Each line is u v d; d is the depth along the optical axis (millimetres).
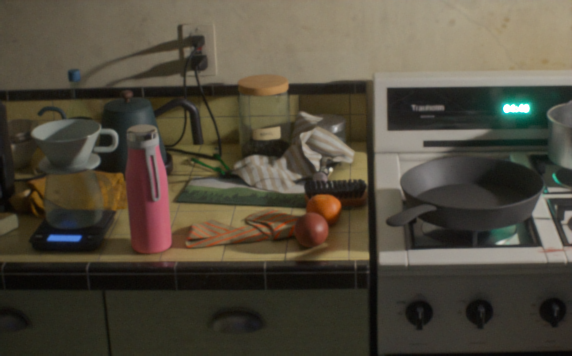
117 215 2263
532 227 2170
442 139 2513
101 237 2123
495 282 2044
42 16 2565
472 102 2480
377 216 2213
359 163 2485
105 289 2054
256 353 2119
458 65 2556
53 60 2598
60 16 2563
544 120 2486
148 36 2569
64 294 2099
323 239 2075
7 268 2051
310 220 2066
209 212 2262
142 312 2103
